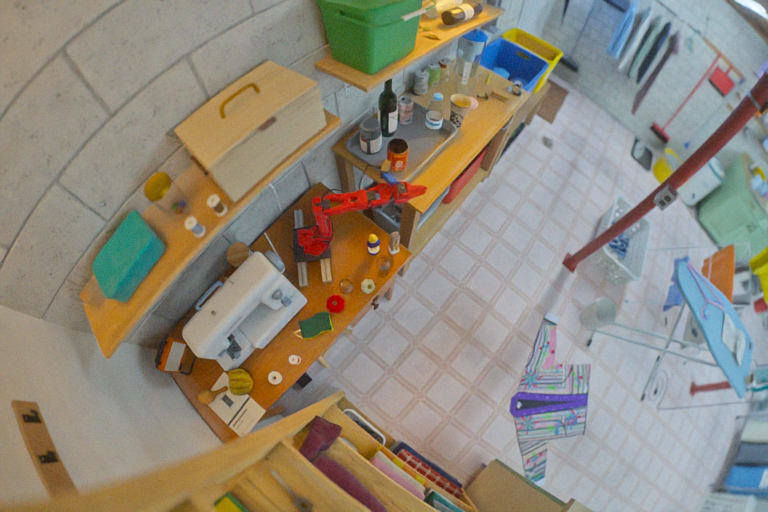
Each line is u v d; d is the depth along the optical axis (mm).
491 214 2011
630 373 1510
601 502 1151
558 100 2514
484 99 1289
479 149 1162
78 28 246
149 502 144
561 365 1584
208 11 445
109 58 344
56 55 243
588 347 1620
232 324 779
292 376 951
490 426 1485
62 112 320
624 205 1777
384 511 614
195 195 660
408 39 741
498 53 1709
